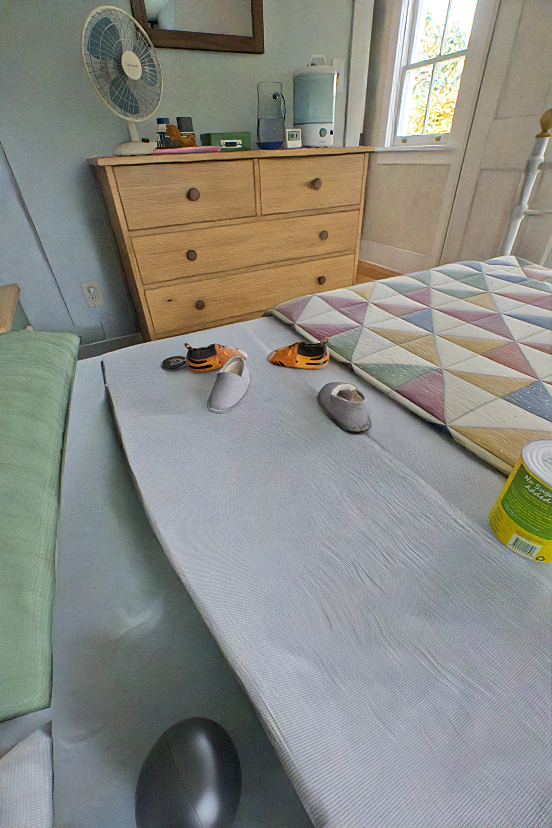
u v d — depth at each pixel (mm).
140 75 1145
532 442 350
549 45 1714
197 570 311
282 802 230
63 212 1439
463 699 267
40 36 1175
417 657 290
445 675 279
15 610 253
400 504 414
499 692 269
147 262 1294
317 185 1407
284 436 520
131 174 1138
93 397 627
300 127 1481
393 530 386
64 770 245
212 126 1521
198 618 322
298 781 187
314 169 1399
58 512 362
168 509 381
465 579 340
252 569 342
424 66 2503
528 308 833
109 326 1749
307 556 364
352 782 207
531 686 272
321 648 289
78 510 430
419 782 228
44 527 322
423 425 533
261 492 435
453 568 350
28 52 1181
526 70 1819
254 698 220
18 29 1146
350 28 1570
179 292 1404
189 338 809
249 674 234
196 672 288
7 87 1199
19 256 1447
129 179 1143
